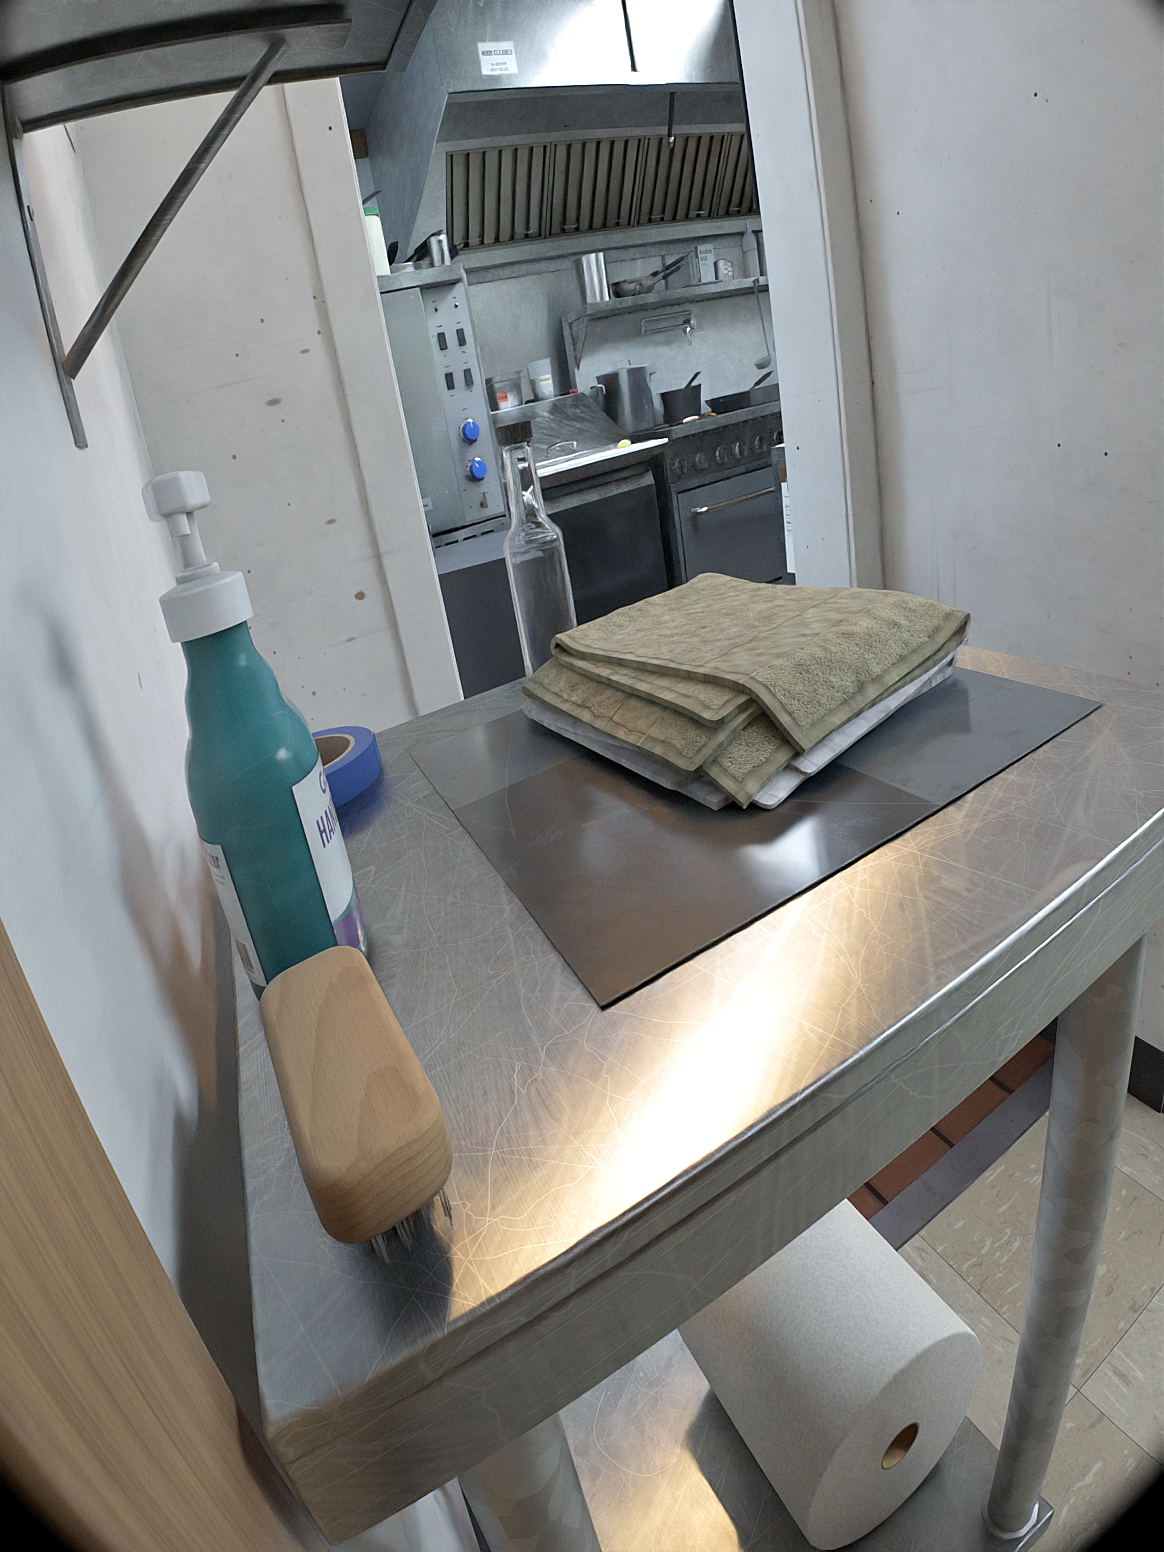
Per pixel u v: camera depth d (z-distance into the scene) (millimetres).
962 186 1007
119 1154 178
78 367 381
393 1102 181
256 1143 226
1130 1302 858
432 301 2398
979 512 1144
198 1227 222
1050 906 241
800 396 1311
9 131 332
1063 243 902
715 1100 206
